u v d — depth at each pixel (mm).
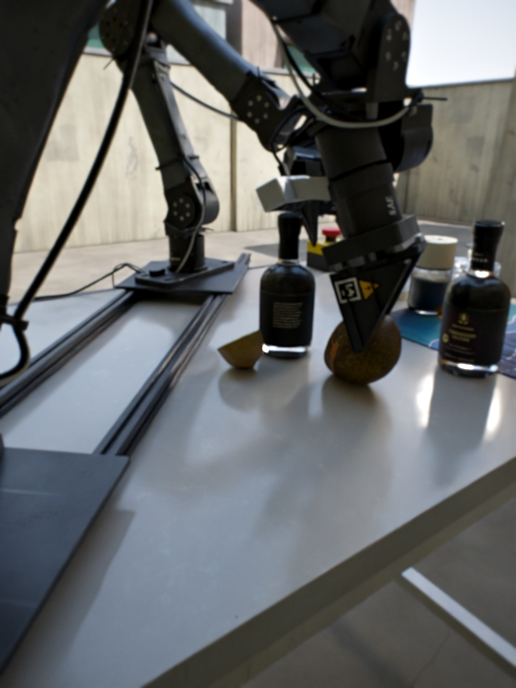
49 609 281
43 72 252
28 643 262
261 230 6947
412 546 365
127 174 5752
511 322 738
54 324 709
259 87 693
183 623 274
